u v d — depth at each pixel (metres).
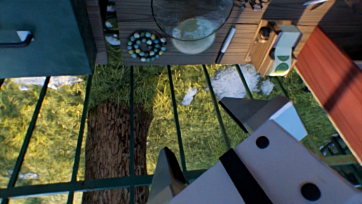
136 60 0.690
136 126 2.050
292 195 0.083
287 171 0.089
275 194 0.087
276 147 0.099
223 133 0.916
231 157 0.107
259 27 0.648
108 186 0.730
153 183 0.152
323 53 0.659
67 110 2.047
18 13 0.383
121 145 1.882
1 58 0.445
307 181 0.083
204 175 0.113
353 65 0.568
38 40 0.426
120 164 1.775
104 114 2.000
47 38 0.425
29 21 0.396
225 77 2.071
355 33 0.732
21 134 2.276
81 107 2.059
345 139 0.597
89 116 2.102
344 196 0.074
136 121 2.076
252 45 0.696
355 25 0.710
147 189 1.836
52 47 0.442
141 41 0.626
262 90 2.302
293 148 0.094
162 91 2.095
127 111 2.079
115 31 1.288
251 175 0.092
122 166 1.767
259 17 0.633
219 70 1.992
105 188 0.732
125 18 0.579
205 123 2.622
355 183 5.272
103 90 1.930
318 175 0.082
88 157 1.896
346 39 0.746
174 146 2.884
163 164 0.160
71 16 0.399
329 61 0.639
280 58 0.633
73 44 0.443
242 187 0.091
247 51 0.725
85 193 1.722
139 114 2.125
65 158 2.780
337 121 0.620
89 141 1.952
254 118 0.127
